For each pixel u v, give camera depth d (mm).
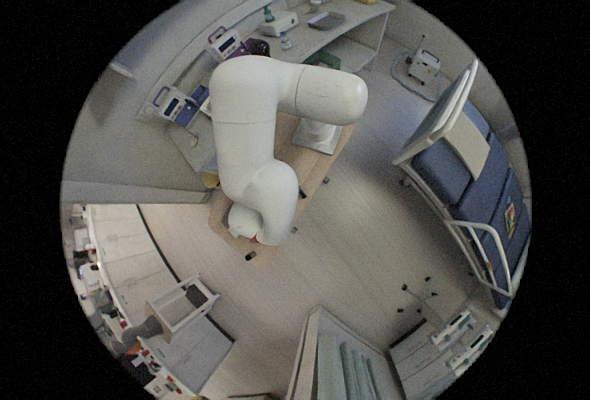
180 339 1125
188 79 597
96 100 218
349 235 1367
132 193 747
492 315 533
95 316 1562
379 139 1287
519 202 405
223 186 194
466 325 477
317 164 577
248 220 244
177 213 1797
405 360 882
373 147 1302
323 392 444
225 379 1827
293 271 1478
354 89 139
